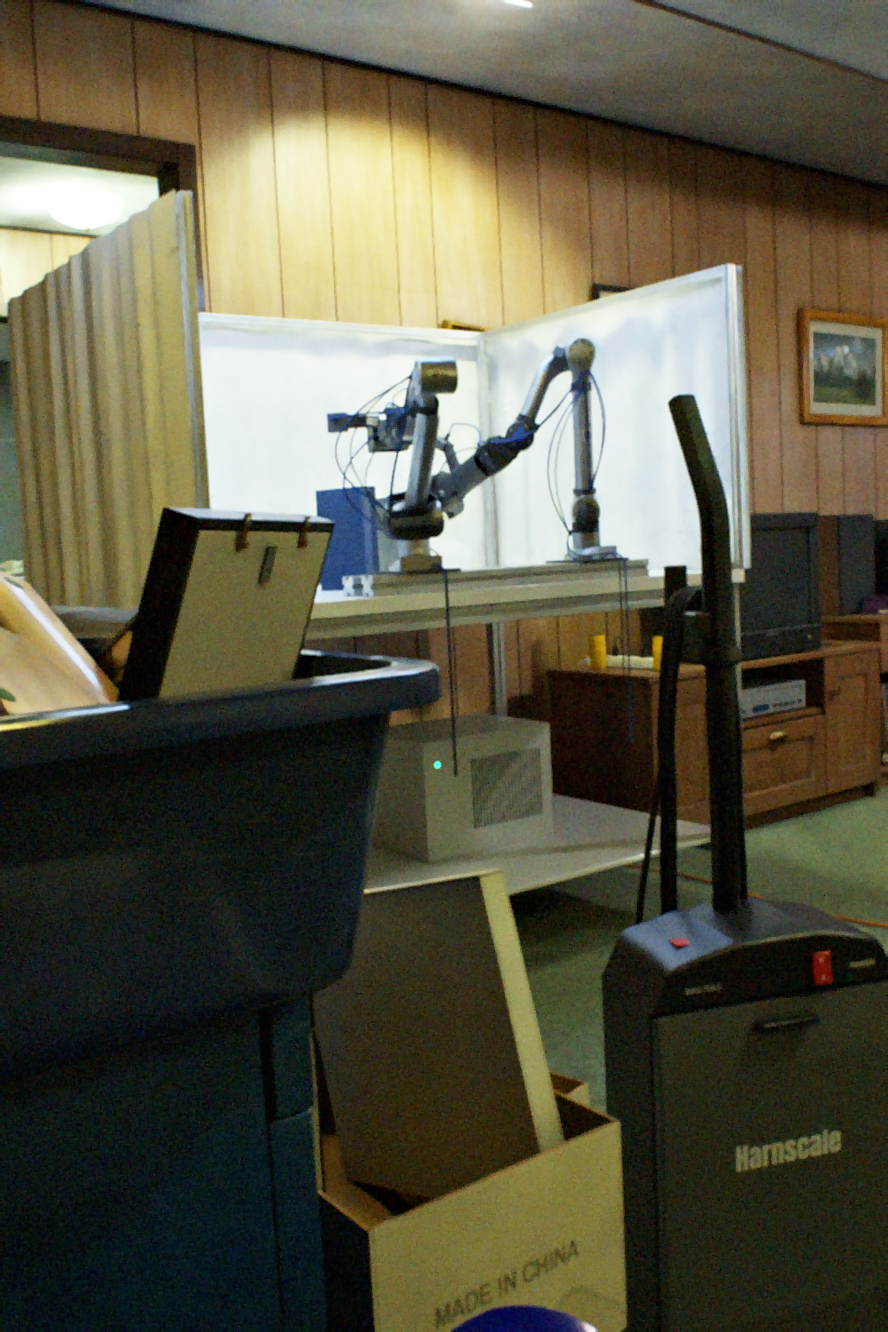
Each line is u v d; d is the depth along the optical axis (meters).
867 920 3.010
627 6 3.272
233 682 0.721
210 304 3.328
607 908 3.226
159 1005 0.648
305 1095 0.787
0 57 2.959
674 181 4.383
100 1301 0.708
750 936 1.093
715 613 1.144
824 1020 1.097
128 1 3.086
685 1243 1.074
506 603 2.542
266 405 3.307
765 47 3.595
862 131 4.411
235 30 3.301
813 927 1.110
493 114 3.882
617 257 4.230
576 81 3.807
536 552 3.589
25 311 2.758
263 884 0.673
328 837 0.694
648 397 3.185
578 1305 1.002
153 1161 0.725
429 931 1.122
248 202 3.380
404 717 3.776
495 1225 0.944
